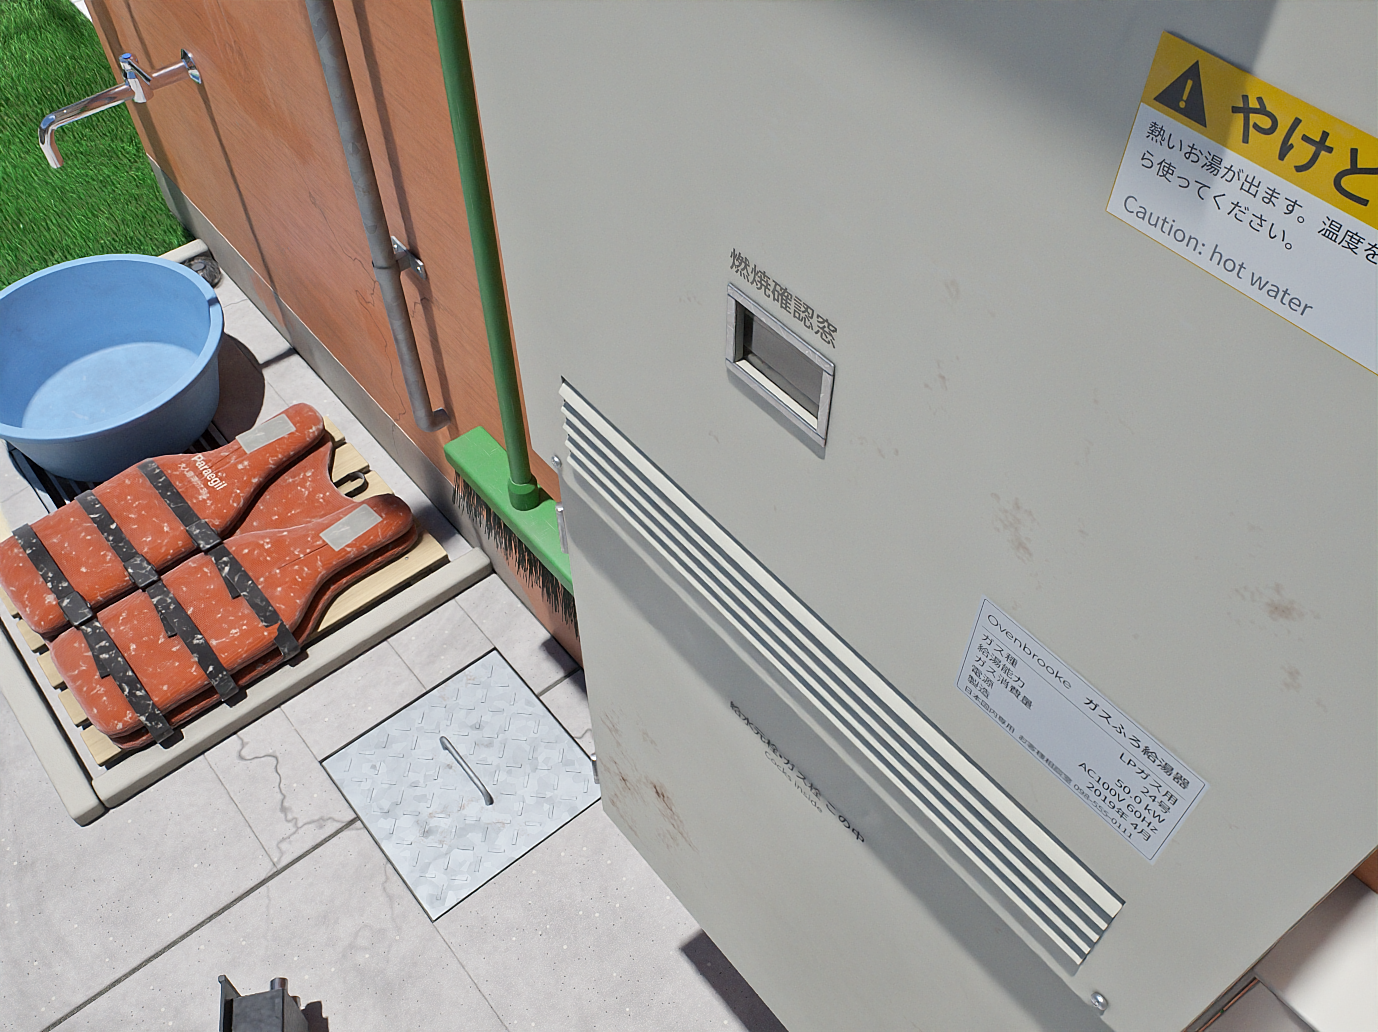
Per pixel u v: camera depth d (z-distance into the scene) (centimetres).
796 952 92.6
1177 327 31.9
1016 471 40.1
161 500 189.3
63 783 167.8
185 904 160.9
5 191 256.6
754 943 100.6
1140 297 32.3
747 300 47.5
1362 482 29.8
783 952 95.3
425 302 154.4
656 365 56.9
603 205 53.0
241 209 204.5
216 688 171.2
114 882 162.7
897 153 36.8
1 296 209.3
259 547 183.5
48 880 162.9
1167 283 31.4
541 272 61.8
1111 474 36.6
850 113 37.6
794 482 52.3
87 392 218.3
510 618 188.7
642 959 156.3
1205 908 44.4
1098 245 32.5
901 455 44.9
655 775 98.2
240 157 188.3
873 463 46.6
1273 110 26.7
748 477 55.4
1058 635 42.9
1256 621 35.0
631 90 46.6
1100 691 42.7
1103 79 29.8
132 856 165.0
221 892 161.9
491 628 187.6
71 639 173.5
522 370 71.0
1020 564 42.5
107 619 175.7
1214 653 37.1
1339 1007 68.4
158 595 177.4
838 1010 91.7
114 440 195.7
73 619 174.2
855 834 71.1
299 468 198.6
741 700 74.6
